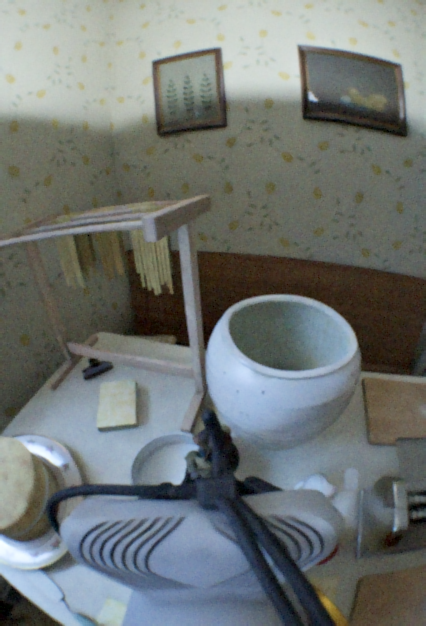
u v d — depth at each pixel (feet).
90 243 1.799
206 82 2.212
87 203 2.920
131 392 1.811
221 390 1.086
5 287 1.982
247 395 0.976
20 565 0.576
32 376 2.425
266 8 1.279
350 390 0.968
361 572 0.630
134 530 0.167
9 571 0.529
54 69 1.483
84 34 1.455
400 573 0.504
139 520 0.177
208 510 0.195
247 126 2.503
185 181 3.150
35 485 0.890
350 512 0.976
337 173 2.508
